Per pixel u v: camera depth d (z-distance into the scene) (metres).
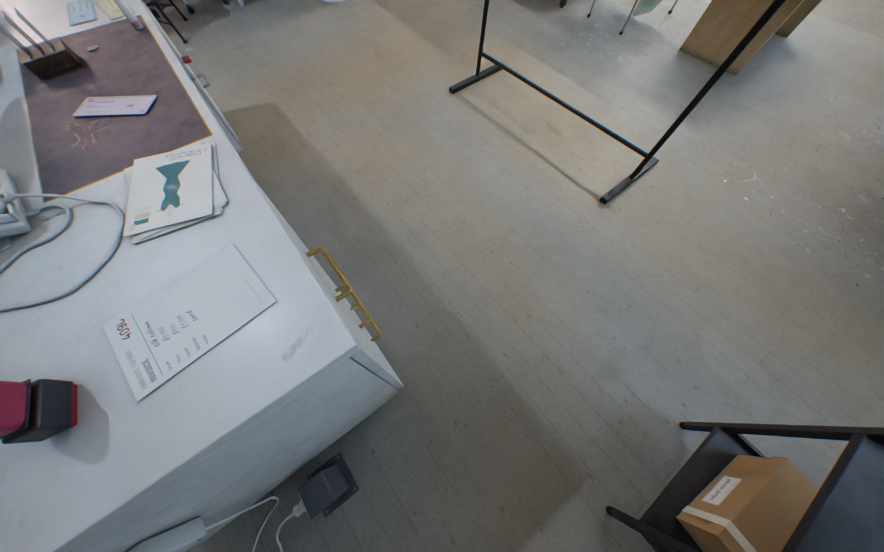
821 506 0.517
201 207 0.470
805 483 0.688
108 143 0.548
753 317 1.176
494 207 1.433
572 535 0.871
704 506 0.739
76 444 0.326
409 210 1.426
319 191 1.482
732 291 1.228
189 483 0.378
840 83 1.888
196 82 1.306
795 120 1.723
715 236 1.353
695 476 0.803
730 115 1.744
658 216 1.406
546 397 1.044
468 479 0.935
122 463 0.318
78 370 0.362
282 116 1.750
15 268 0.427
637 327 1.159
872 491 0.526
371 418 1.014
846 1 2.399
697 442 0.979
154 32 0.732
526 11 2.330
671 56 2.033
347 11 2.338
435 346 1.126
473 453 0.967
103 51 0.693
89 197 0.488
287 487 0.926
